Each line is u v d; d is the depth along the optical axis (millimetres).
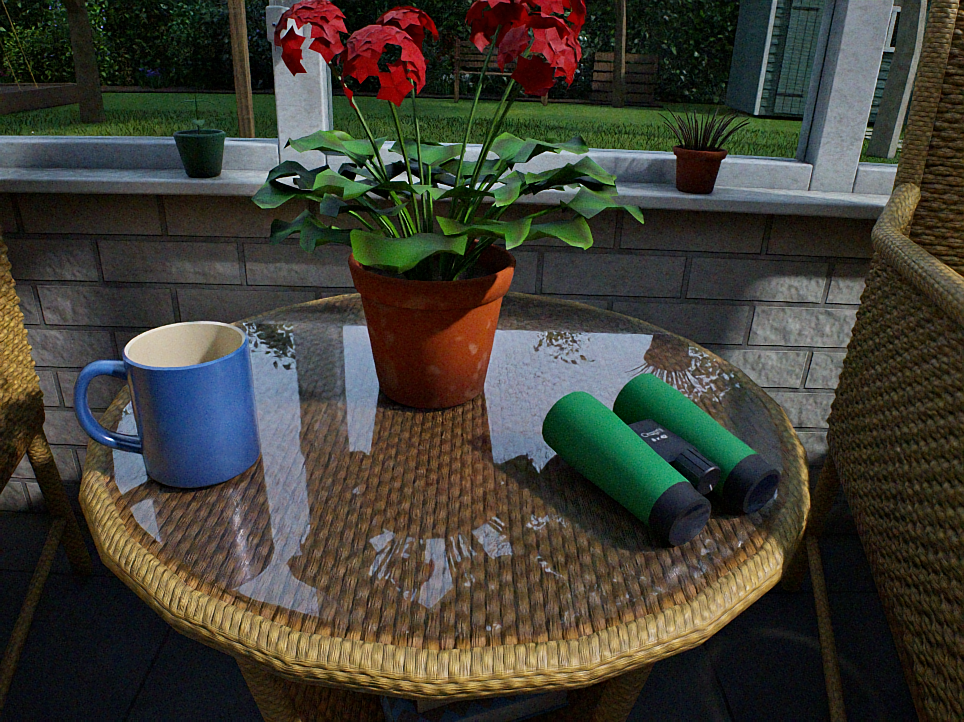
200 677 920
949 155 818
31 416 844
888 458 680
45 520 1205
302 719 646
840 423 856
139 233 1004
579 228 486
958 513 507
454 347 548
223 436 456
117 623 998
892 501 648
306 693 674
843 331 1076
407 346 545
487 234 437
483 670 344
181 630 373
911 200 788
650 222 1003
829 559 1185
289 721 572
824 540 1233
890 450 671
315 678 347
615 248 1019
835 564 1173
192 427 442
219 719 862
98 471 483
